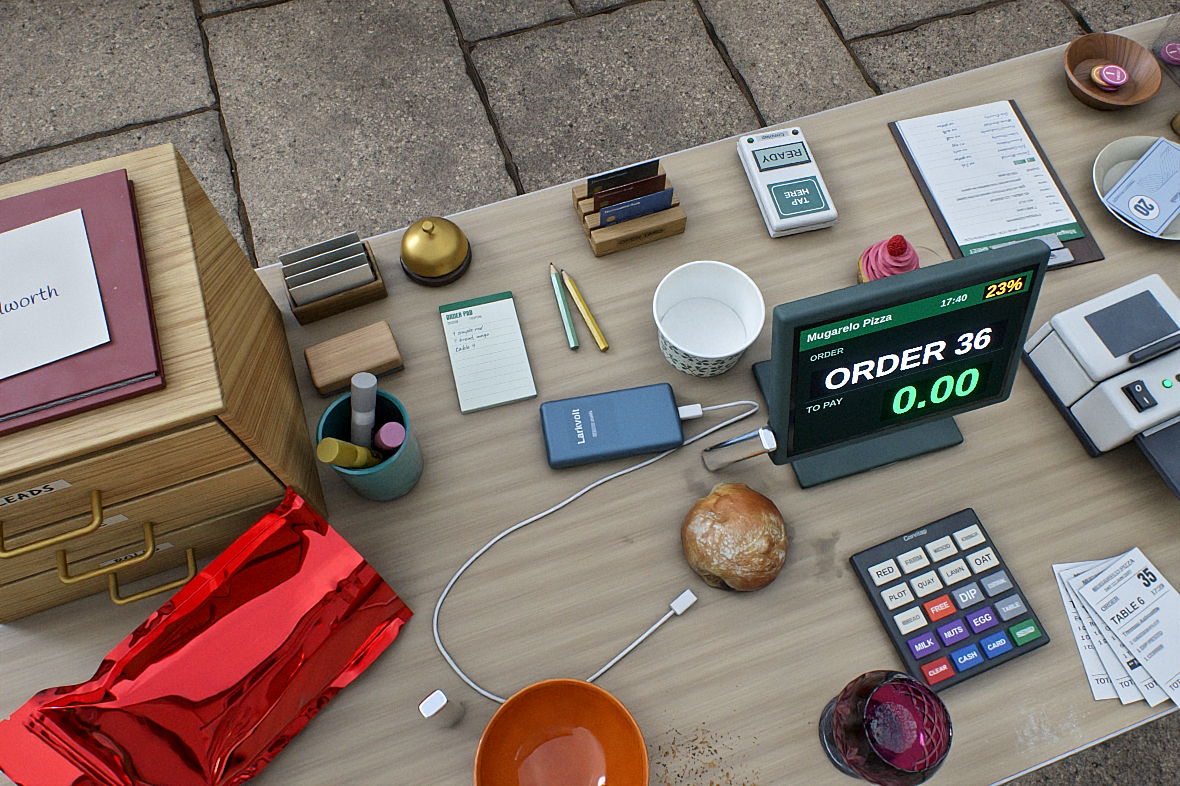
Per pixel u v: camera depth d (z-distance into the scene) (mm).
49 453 589
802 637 810
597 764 751
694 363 889
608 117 2041
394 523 852
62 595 791
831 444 817
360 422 800
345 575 739
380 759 762
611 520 855
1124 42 1095
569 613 817
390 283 967
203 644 694
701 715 780
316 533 748
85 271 635
